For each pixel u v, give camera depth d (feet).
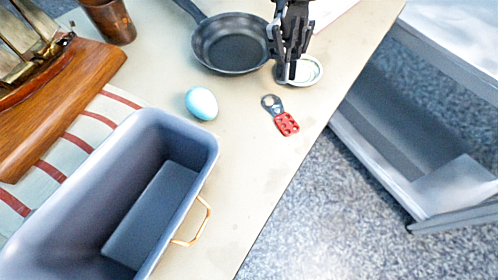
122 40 1.945
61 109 1.517
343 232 3.561
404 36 2.392
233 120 1.637
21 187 1.408
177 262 1.213
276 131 1.593
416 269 3.369
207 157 1.141
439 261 3.424
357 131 3.851
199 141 1.088
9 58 1.434
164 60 1.920
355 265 3.366
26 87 1.487
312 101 1.721
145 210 1.305
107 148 0.995
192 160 1.287
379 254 3.438
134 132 1.069
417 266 3.386
